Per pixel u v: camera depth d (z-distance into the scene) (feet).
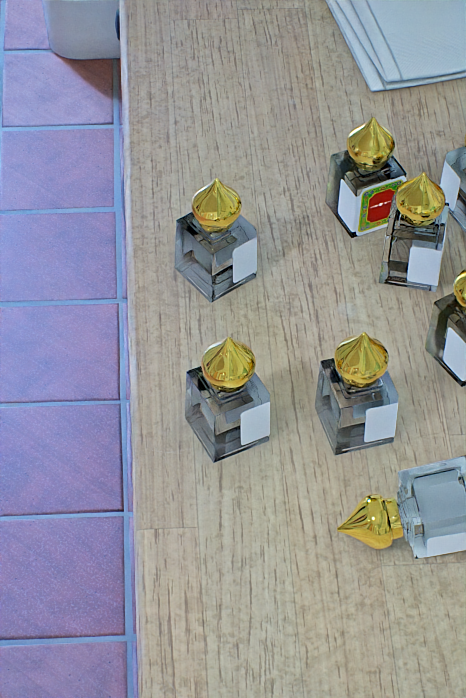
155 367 2.721
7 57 7.741
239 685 2.359
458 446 2.632
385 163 2.846
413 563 2.493
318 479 2.587
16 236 7.026
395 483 2.585
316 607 2.442
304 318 2.794
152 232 2.913
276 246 2.897
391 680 2.369
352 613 2.437
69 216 7.106
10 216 7.098
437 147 3.063
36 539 6.072
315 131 3.083
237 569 2.480
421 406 2.681
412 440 2.638
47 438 6.360
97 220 7.095
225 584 2.464
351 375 2.506
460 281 2.612
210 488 2.572
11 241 7.008
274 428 2.647
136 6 3.301
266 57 3.212
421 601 2.452
